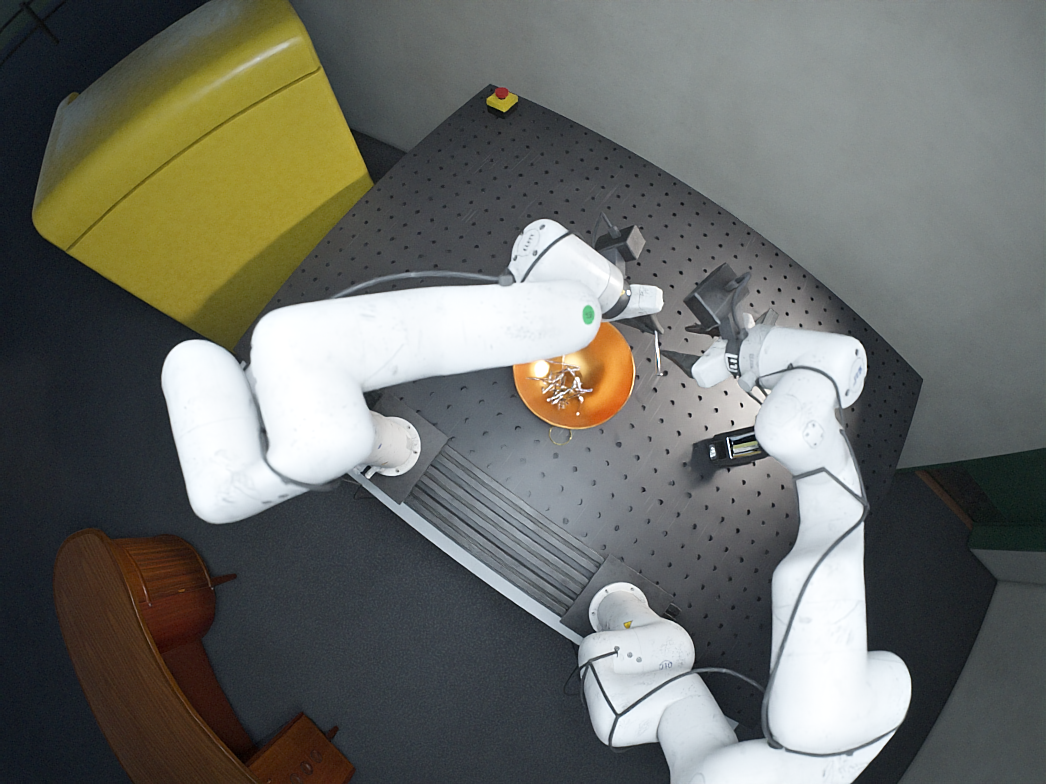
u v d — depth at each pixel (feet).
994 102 1.300
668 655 1.752
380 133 6.642
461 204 3.538
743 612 2.865
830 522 1.197
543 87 3.976
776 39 2.136
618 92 3.522
